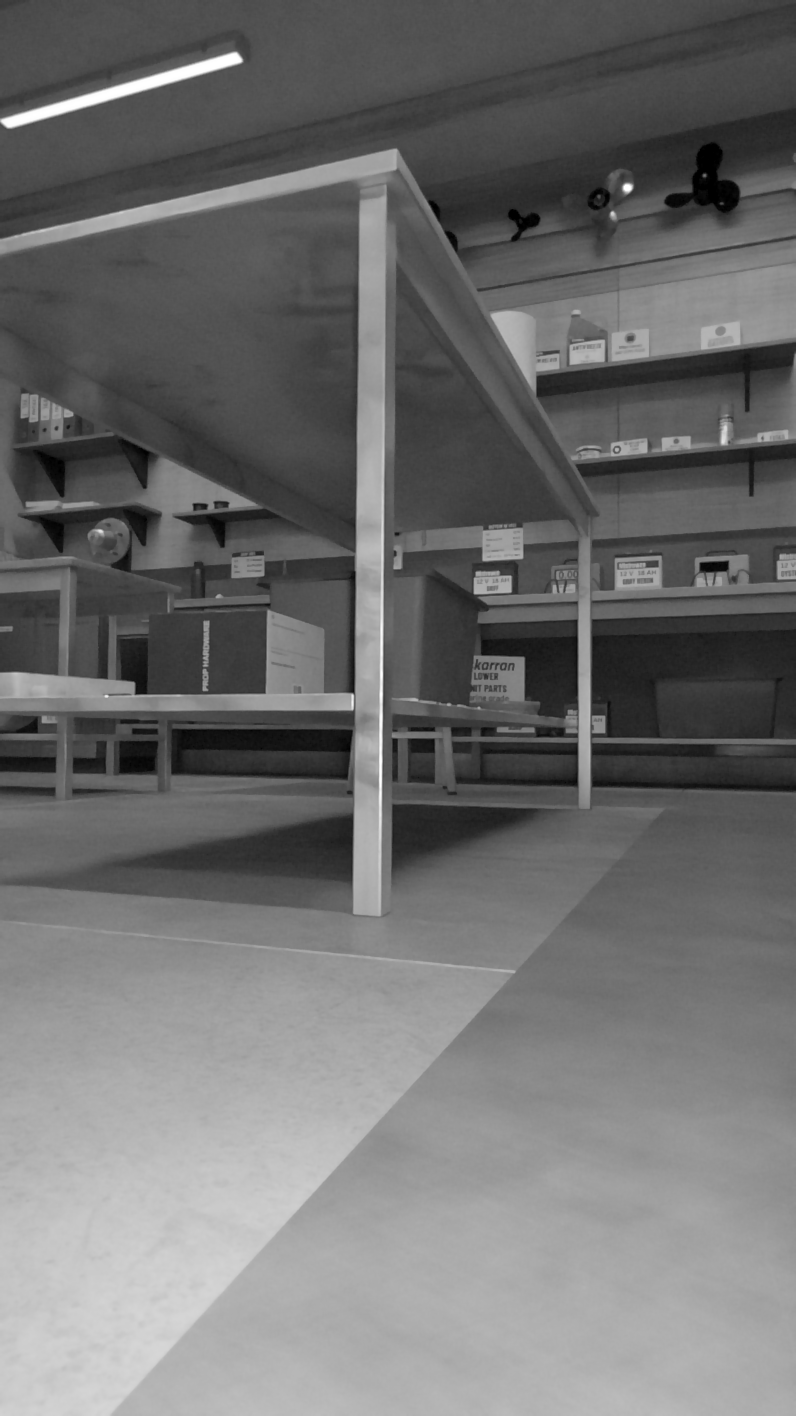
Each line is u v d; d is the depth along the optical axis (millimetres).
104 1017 645
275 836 1809
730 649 4024
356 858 1018
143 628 4382
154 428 1792
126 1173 416
